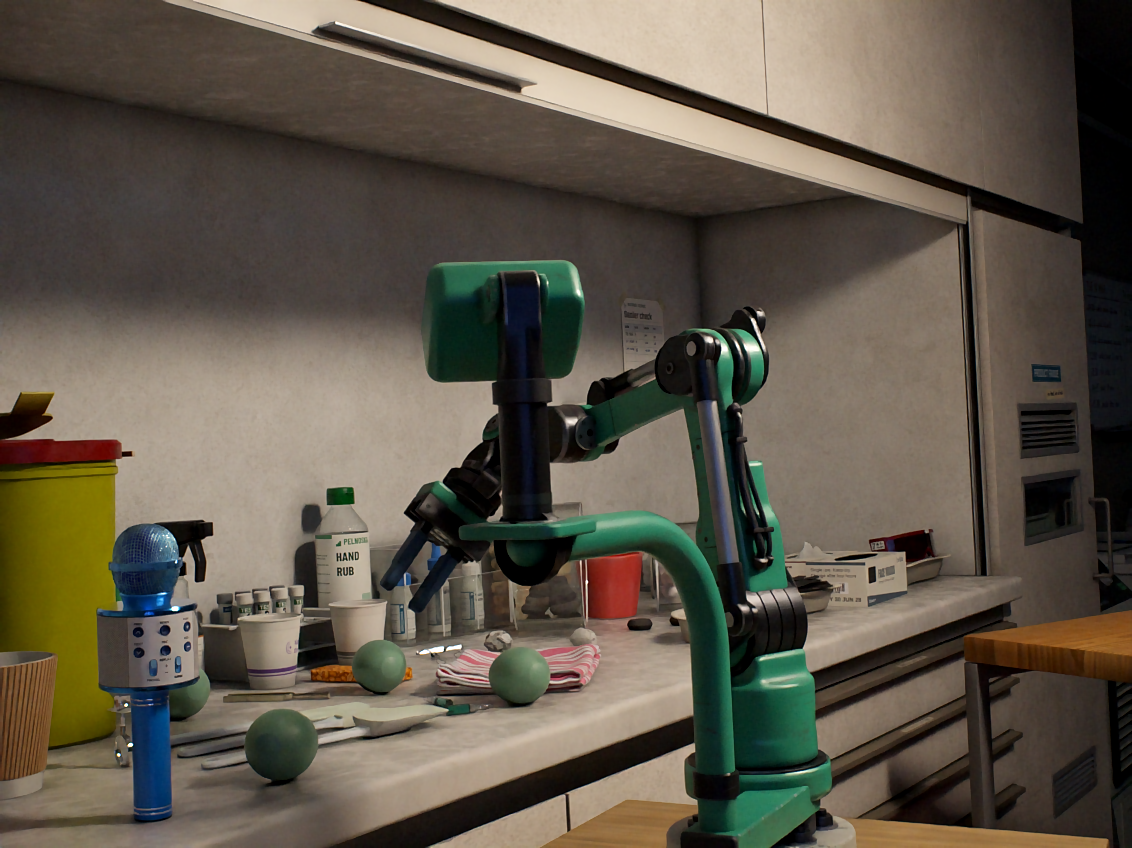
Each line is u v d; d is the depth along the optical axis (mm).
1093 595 3079
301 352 2014
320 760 1297
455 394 2284
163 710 1109
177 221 1847
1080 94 5337
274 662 1700
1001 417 2652
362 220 2129
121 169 1779
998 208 2830
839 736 2003
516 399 811
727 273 2904
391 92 1790
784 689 1081
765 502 1125
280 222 1994
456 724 1437
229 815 1113
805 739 1089
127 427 1767
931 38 2434
